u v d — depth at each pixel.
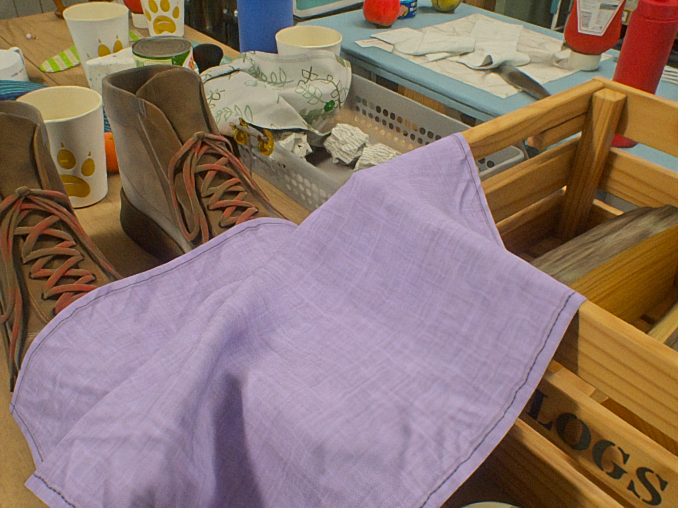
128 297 0.471
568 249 0.504
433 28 1.166
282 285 0.410
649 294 0.550
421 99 2.787
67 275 0.461
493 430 0.328
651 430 0.405
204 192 0.535
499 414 0.331
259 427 0.339
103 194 0.702
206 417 0.350
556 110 0.532
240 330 0.368
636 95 0.551
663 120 0.542
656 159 0.777
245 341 0.374
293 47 0.805
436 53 1.033
